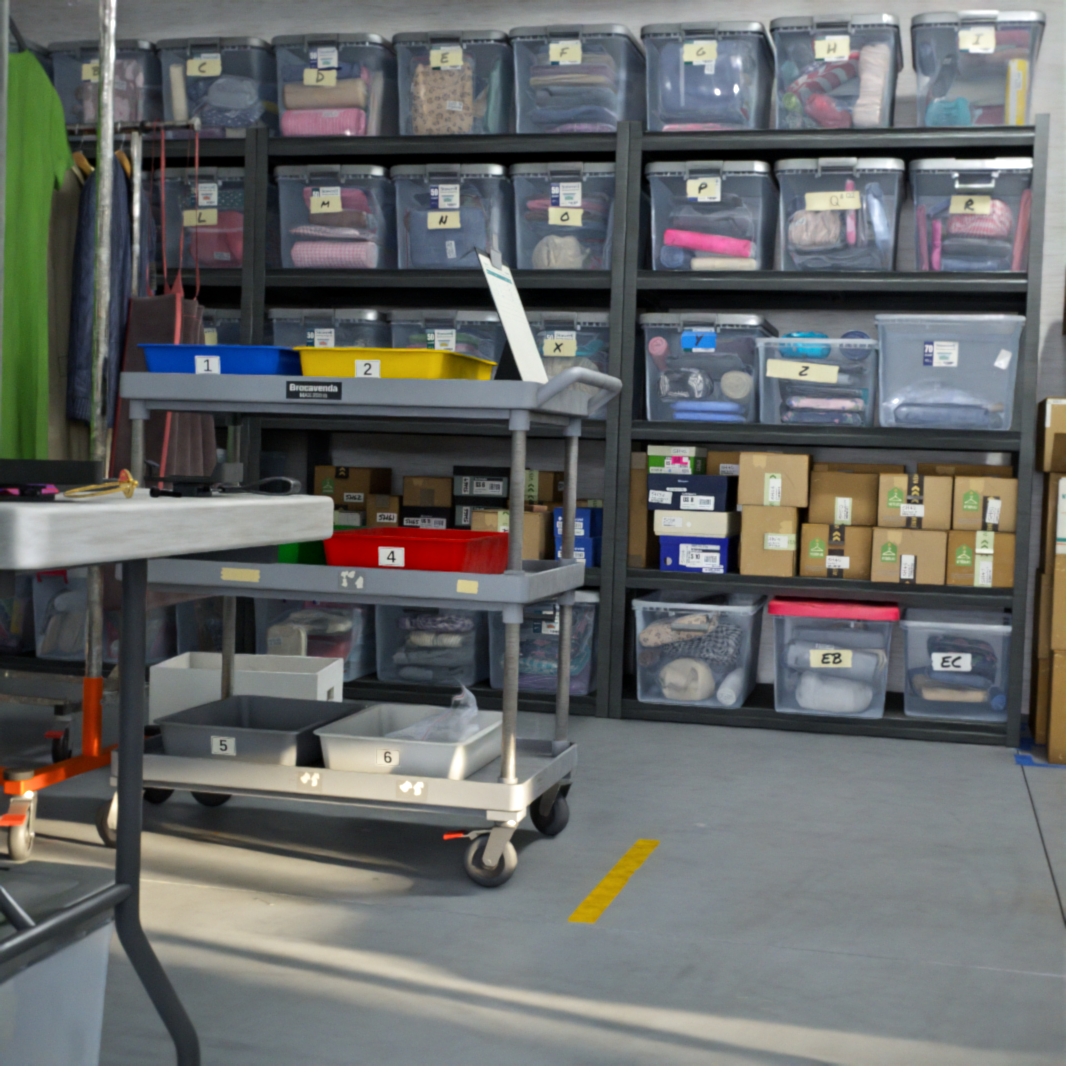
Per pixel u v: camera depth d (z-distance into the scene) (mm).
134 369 4038
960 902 2988
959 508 4767
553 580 3111
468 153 5320
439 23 5833
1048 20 5328
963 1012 2375
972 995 2454
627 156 4939
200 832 3332
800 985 2474
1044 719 4796
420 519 5450
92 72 5386
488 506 5377
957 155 5076
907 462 5487
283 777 3043
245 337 5264
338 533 3169
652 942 2671
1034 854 3390
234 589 3082
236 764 3065
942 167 4727
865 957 2628
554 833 3395
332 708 3474
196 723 3317
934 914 2900
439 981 2434
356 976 2444
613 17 5679
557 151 5001
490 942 2640
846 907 2927
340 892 2911
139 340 4048
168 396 3073
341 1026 2228
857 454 5526
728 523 4944
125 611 1613
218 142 5279
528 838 3378
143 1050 2114
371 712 3392
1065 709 4461
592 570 5025
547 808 3392
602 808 3698
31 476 1210
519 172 5033
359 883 2977
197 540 1372
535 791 3044
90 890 1663
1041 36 4814
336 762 3091
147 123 4127
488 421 3405
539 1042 2193
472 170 5072
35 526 1133
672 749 4501
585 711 5036
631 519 5069
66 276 4055
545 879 3051
